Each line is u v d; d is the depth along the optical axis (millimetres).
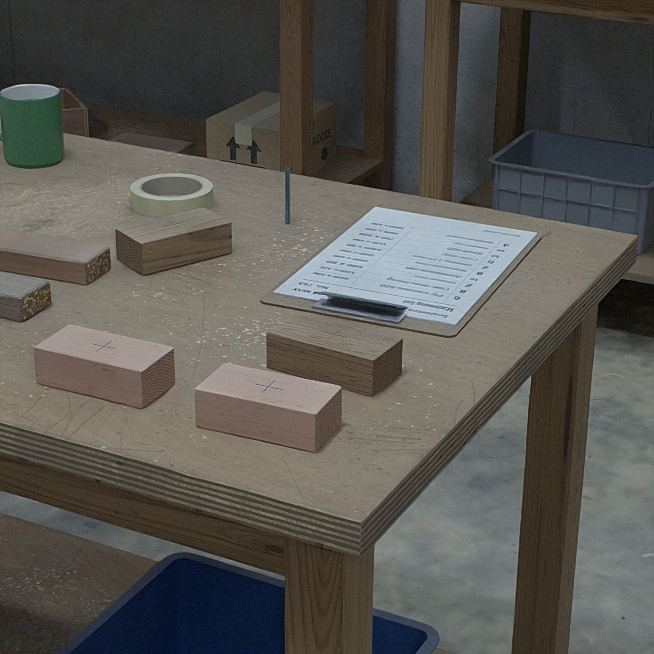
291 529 1322
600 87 3960
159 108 4619
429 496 3015
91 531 2888
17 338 1604
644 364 3560
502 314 1671
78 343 1500
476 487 3048
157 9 4496
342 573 1353
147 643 2071
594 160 3829
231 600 2087
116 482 1398
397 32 4168
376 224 1902
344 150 4266
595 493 3031
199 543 1440
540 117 4066
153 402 1476
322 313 1664
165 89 4585
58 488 1500
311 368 1515
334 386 1420
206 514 1422
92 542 2446
